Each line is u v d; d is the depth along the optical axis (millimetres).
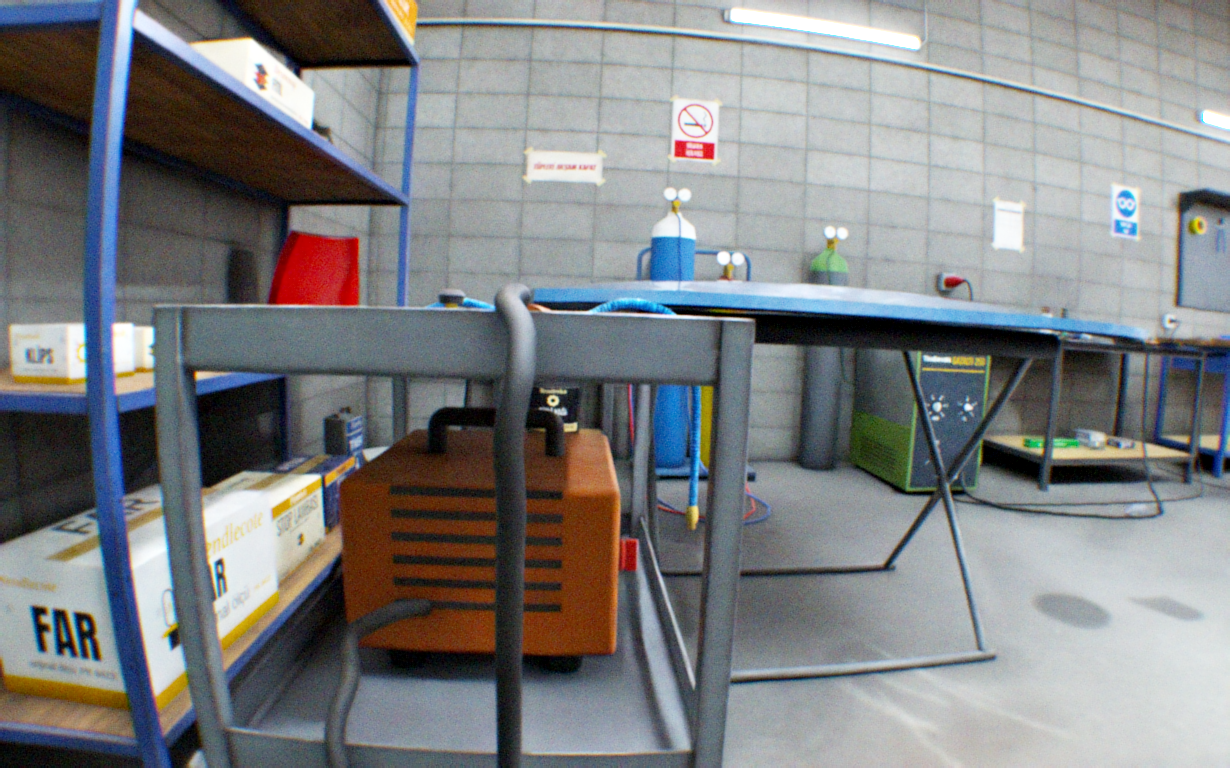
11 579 835
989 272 3852
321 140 1470
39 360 813
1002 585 1950
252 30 1853
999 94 3735
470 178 3475
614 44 3471
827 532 2511
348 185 2035
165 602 941
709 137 3584
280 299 1930
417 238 3481
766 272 3705
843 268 3522
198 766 929
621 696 604
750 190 3644
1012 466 3847
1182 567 2018
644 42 3486
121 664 790
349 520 580
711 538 440
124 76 725
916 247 3783
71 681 861
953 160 3749
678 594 1886
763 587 1955
